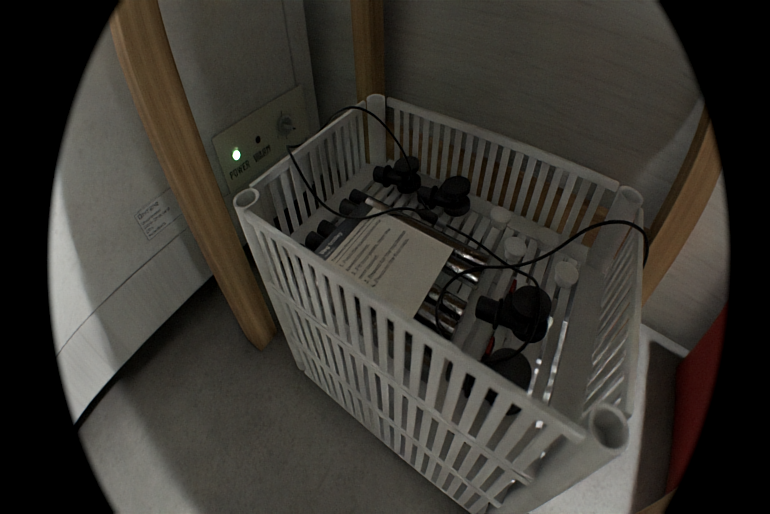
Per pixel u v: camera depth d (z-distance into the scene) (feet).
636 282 0.811
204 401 1.628
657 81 1.202
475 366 0.682
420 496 1.364
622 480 1.335
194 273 1.873
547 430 0.639
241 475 1.411
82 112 1.065
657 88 1.217
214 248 1.306
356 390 1.303
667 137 1.288
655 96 1.240
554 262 1.275
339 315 0.980
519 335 1.037
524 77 1.577
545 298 0.997
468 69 1.734
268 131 2.002
